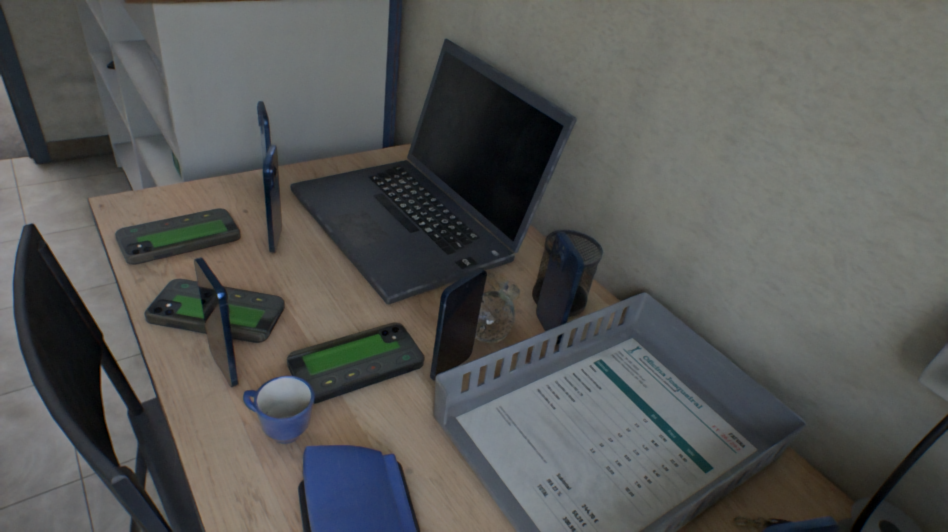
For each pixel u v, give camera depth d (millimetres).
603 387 781
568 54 898
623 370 810
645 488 672
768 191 697
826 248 659
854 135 608
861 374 664
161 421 1000
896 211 595
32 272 724
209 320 689
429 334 820
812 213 662
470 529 612
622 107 840
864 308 643
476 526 615
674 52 751
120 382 945
